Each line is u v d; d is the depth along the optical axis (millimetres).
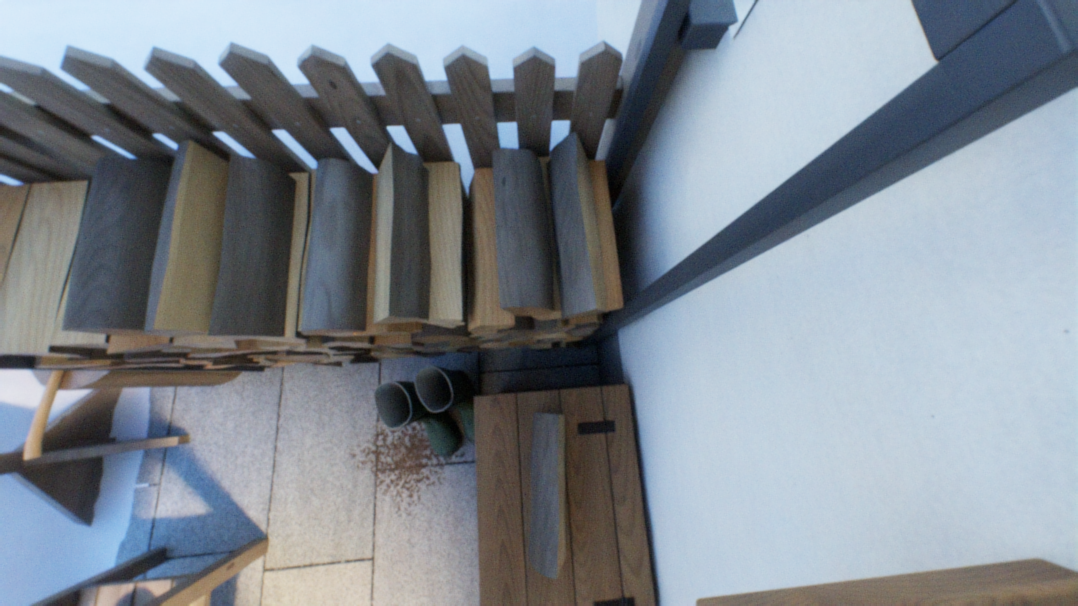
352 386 1257
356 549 1139
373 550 1144
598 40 1013
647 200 697
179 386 1114
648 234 704
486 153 665
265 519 1148
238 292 518
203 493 1157
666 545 716
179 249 523
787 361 342
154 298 497
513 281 539
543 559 704
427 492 1187
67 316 502
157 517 1136
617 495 801
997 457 190
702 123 471
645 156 693
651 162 663
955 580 162
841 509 291
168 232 521
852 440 276
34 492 987
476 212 636
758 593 164
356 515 1162
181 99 494
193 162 558
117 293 519
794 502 344
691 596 607
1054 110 162
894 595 156
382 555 1139
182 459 1178
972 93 128
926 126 143
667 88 530
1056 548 170
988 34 123
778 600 158
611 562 769
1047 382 169
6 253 581
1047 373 169
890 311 241
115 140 561
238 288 519
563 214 579
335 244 561
